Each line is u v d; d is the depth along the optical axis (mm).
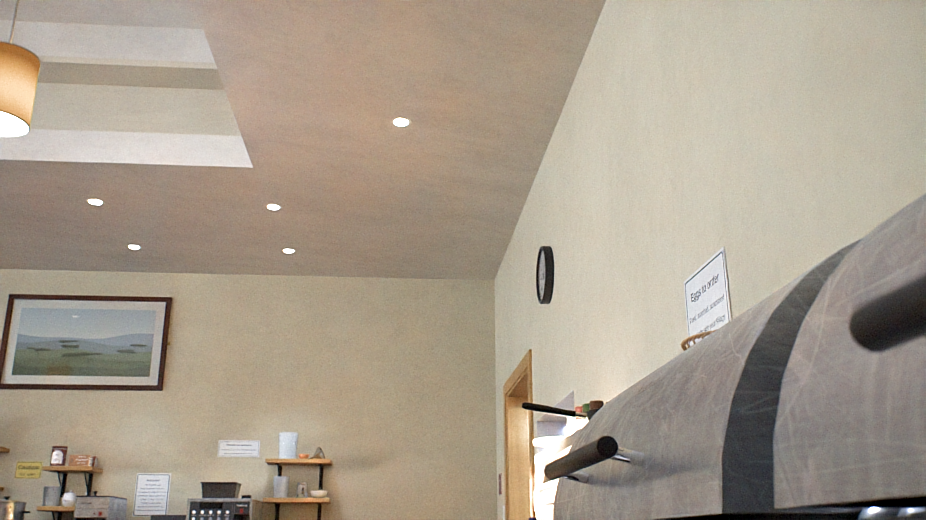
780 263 1804
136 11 5015
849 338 430
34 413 6400
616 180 3174
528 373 5028
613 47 3266
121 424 6428
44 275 6712
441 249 6270
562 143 4237
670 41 2576
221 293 6786
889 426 371
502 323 6423
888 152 1416
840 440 411
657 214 2664
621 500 794
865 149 1486
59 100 5246
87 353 6552
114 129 5219
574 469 842
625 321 3004
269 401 6568
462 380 6739
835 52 1597
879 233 489
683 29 2460
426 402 6665
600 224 3407
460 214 5606
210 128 5273
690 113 2384
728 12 2124
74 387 6453
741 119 2028
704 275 2234
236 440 6463
